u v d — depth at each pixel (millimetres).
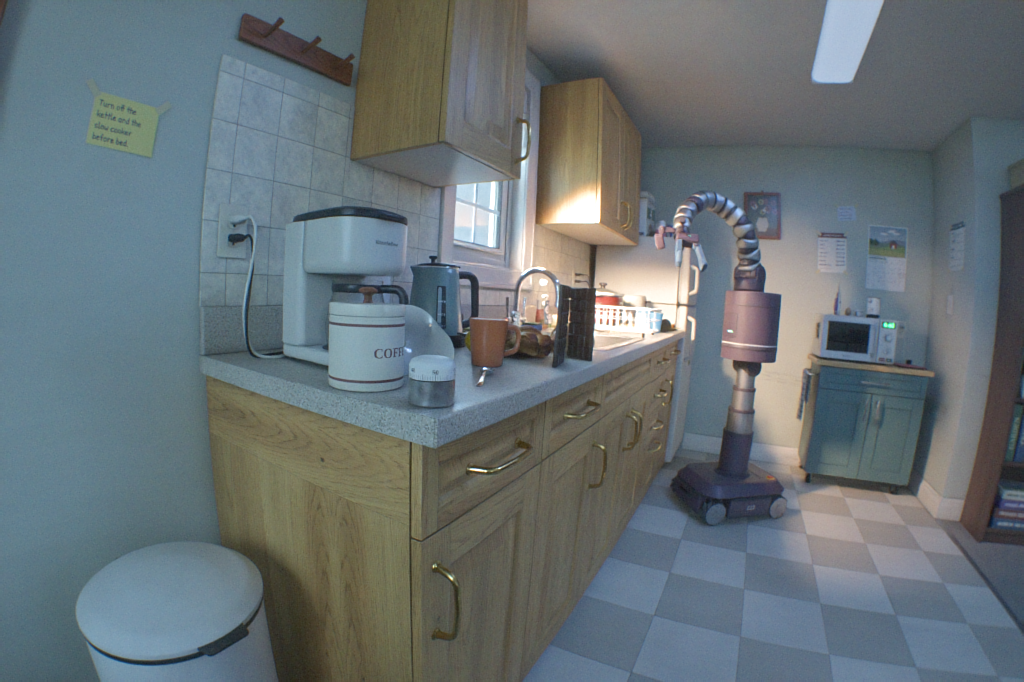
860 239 2516
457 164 1189
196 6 721
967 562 1386
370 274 833
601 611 1422
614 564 1723
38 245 564
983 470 1611
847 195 2536
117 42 609
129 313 721
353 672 691
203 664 477
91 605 467
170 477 807
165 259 773
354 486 638
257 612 584
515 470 811
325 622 716
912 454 2081
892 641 1062
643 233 2733
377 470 610
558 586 1124
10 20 442
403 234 854
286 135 969
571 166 2039
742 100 2194
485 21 1078
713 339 3090
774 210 2802
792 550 1734
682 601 1453
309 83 1005
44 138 542
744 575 1584
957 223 1901
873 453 2215
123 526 714
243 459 806
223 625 514
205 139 807
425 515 585
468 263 1685
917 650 991
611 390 1337
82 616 451
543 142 2102
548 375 868
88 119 600
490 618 790
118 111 642
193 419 852
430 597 609
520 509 852
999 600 1086
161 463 790
